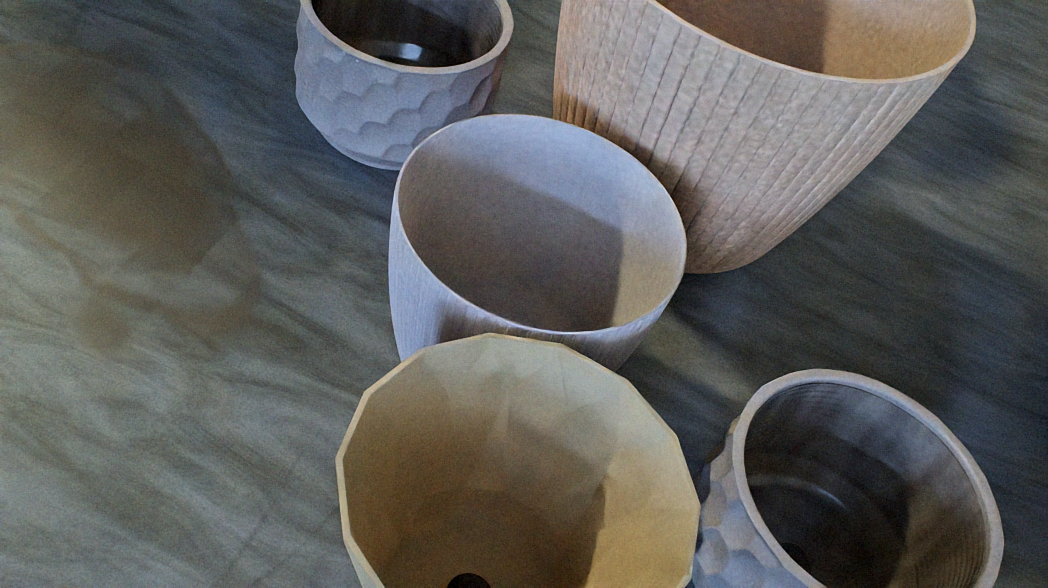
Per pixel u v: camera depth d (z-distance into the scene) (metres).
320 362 0.577
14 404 0.519
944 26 0.609
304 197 0.656
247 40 0.743
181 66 0.709
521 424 0.489
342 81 0.621
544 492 0.505
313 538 0.509
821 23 0.703
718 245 0.634
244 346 0.572
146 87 0.688
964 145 0.867
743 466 0.473
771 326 0.676
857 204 0.781
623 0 0.528
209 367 0.559
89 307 0.566
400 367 0.433
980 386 0.685
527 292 0.641
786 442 0.569
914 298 0.727
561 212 0.607
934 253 0.764
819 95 0.514
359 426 0.415
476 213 0.607
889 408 0.528
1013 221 0.813
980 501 0.497
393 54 0.742
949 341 0.706
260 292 0.599
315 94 0.646
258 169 0.662
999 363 0.703
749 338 0.665
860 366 0.671
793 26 0.717
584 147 0.573
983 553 0.478
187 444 0.526
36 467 0.500
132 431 0.524
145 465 0.514
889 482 0.554
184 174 0.644
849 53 0.690
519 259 0.633
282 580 0.492
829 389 0.528
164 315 0.572
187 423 0.534
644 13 0.521
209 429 0.534
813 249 0.736
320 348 0.583
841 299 0.709
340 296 0.611
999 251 0.784
